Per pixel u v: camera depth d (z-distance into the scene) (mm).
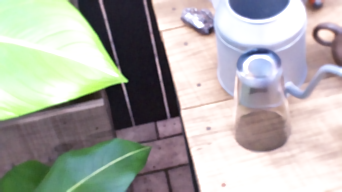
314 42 1193
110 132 1670
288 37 1033
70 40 762
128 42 1841
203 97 1150
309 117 1101
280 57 1052
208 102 1142
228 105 1134
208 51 1209
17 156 1675
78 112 1595
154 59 1906
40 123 1600
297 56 1077
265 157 1066
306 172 1042
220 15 1063
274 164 1057
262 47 1031
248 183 1042
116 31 1804
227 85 1136
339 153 1055
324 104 1113
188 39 1231
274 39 1028
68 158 1272
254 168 1057
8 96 711
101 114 1615
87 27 776
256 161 1064
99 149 1284
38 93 723
